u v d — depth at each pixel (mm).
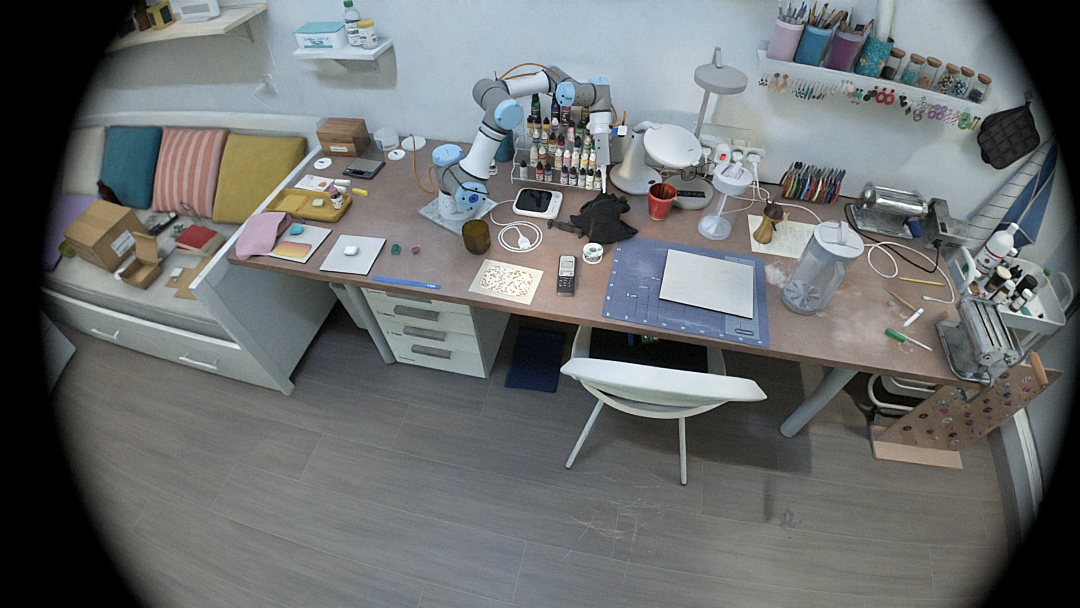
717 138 1498
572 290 1223
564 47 1388
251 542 1460
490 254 1339
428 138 1754
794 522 1547
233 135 1829
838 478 1646
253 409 1788
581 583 1428
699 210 1485
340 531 1506
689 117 1484
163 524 1465
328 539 1487
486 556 1475
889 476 1644
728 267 1305
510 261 1322
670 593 1408
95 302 1693
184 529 1464
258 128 1799
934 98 1155
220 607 1312
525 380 1878
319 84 1645
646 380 984
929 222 1346
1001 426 1657
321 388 1862
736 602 1386
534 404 1836
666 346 1464
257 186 1760
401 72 1554
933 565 1421
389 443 1720
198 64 1646
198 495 1549
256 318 1589
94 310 1683
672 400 1148
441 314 1569
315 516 1534
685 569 1455
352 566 1436
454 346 1722
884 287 1282
